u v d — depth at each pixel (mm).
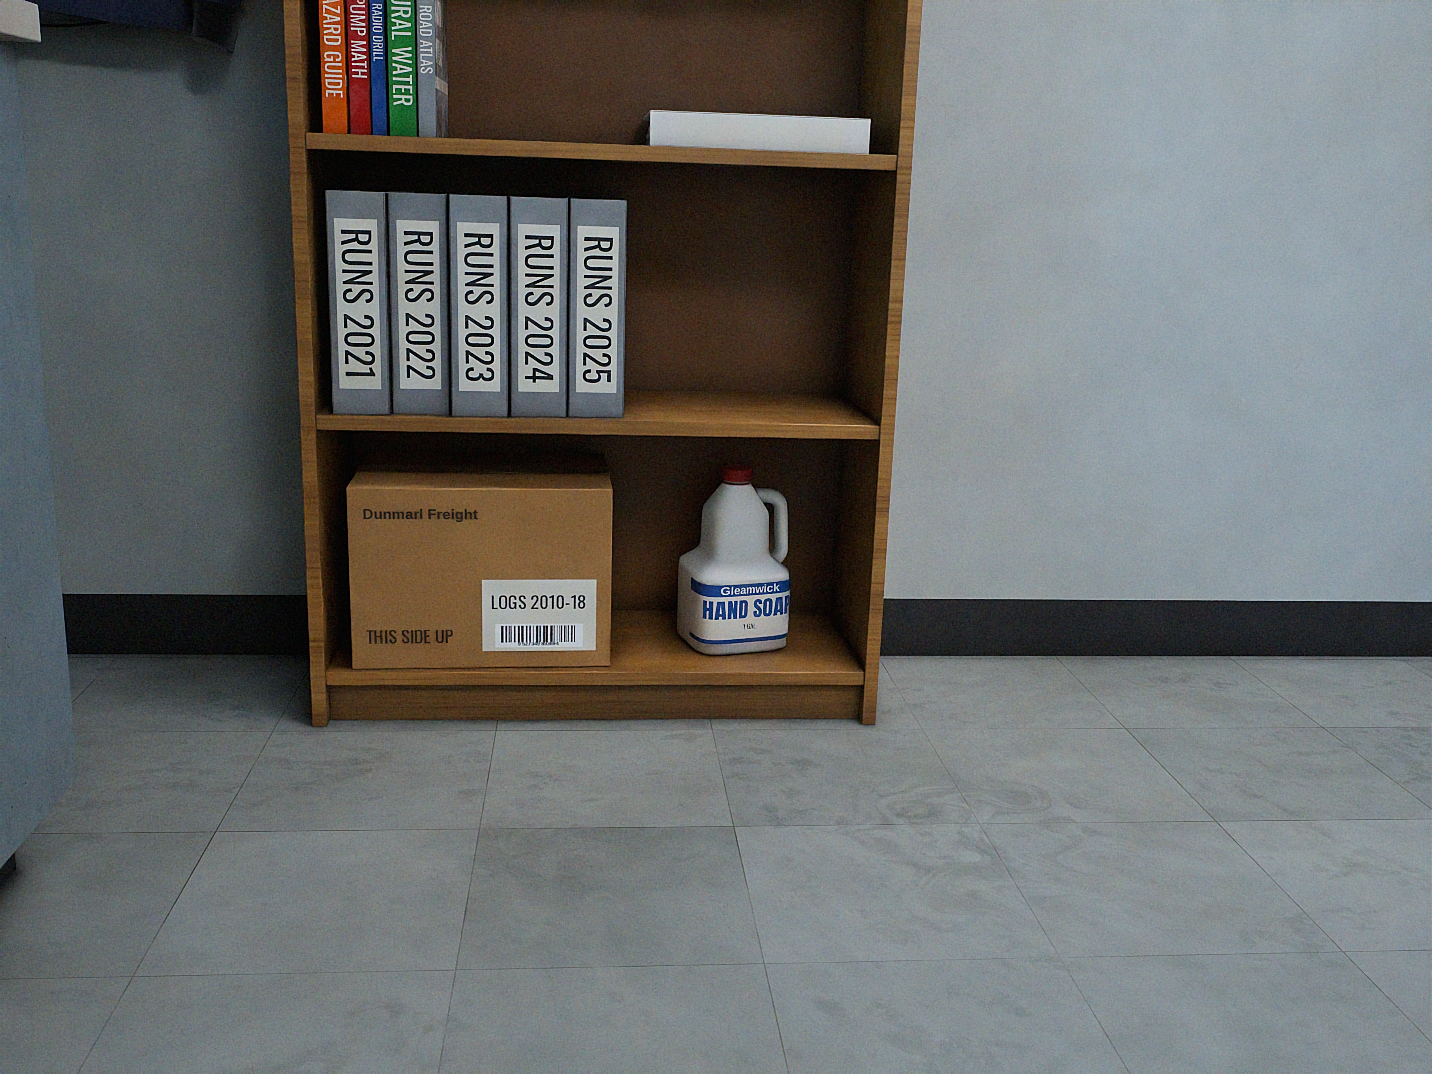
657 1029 1275
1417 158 2193
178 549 2163
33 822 1388
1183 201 2175
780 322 2155
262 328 2092
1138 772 1883
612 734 1948
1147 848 1664
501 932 1429
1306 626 2376
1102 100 2125
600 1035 1263
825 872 1578
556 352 1861
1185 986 1375
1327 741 2015
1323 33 2131
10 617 1327
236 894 1485
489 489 1898
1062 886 1565
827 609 2279
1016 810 1754
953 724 2029
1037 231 2165
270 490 2153
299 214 1767
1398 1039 1300
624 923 1454
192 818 1654
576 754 1876
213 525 2158
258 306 2083
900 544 2271
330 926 1429
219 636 2203
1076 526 2292
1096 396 2240
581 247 1833
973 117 2113
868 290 2000
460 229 1805
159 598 2179
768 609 2048
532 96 2038
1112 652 2354
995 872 1592
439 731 1937
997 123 2119
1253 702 2161
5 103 1304
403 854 1585
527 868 1563
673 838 1646
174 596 2180
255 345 2097
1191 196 2174
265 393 2116
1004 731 2009
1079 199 2159
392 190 2053
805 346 2168
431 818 1675
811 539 2247
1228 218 2188
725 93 2063
